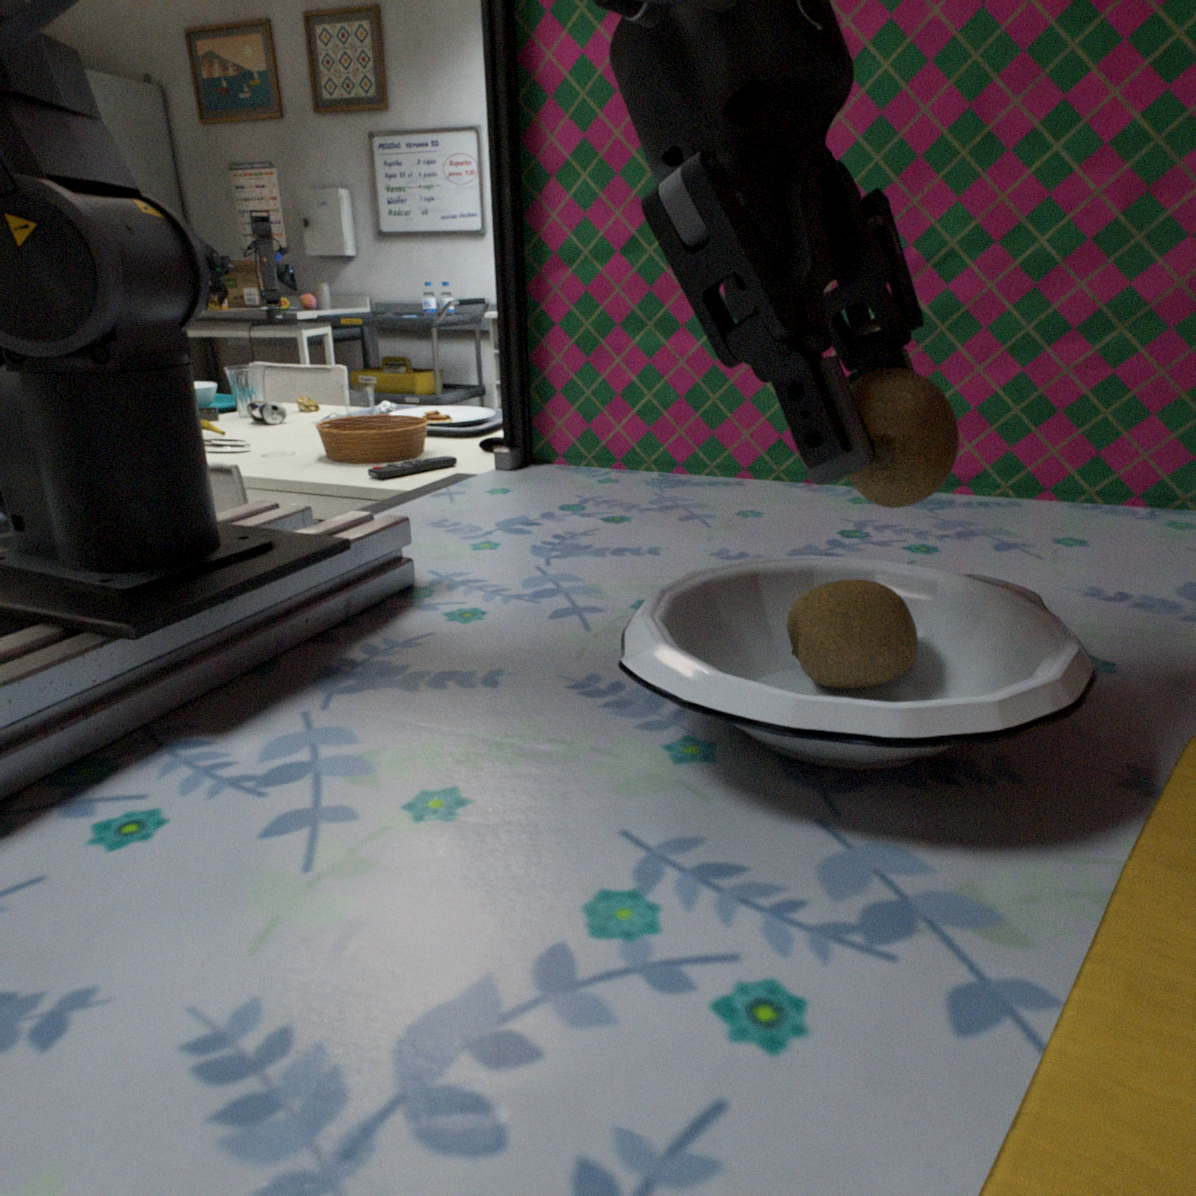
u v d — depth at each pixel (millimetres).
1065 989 230
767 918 254
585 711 373
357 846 288
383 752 344
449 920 255
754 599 408
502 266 786
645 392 790
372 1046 215
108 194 376
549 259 787
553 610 484
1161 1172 182
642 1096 201
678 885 268
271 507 540
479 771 330
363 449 1731
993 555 567
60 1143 193
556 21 724
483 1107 199
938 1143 190
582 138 744
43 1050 216
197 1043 217
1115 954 238
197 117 4774
